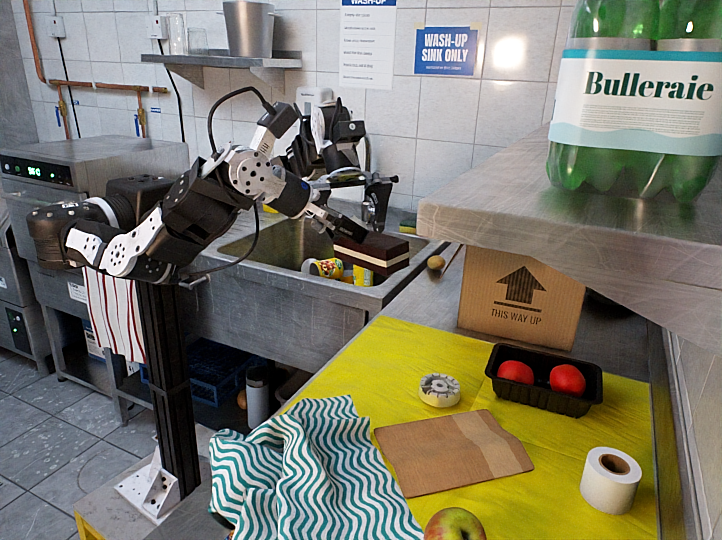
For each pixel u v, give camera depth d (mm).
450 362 1024
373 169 1874
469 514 599
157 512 1145
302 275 1418
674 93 383
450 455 754
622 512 684
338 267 1822
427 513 678
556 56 1489
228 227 686
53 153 1915
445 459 748
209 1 1954
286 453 710
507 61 1553
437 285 1383
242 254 1722
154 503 1177
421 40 1644
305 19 1802
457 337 1119
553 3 1450
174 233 681
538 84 1535
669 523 634
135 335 1673
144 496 1176
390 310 1234
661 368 911
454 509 604
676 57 376
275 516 641
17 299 2241
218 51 1995
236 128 2092
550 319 1071
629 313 1261
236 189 706
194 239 695
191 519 659
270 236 1851
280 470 717
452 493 711
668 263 332
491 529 658
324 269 1791
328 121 813
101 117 2428
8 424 2126
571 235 353
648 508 698
